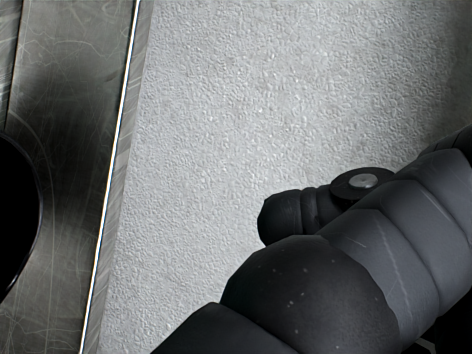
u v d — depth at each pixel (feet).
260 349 0.203
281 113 1.385
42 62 1.364
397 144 1.313
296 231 0.404
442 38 1.281
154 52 1.471
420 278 0.237
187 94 1.449
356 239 0.238
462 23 1.269
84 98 1.336
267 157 1.397
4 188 1.166
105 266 1.373
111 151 1.323
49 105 1.361
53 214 1.366
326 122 1.356
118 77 1.311
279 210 0.409
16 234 1.169
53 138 1.361
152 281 1.488
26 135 1.381
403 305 0.233
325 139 1.357
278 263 0.227
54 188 1.363
